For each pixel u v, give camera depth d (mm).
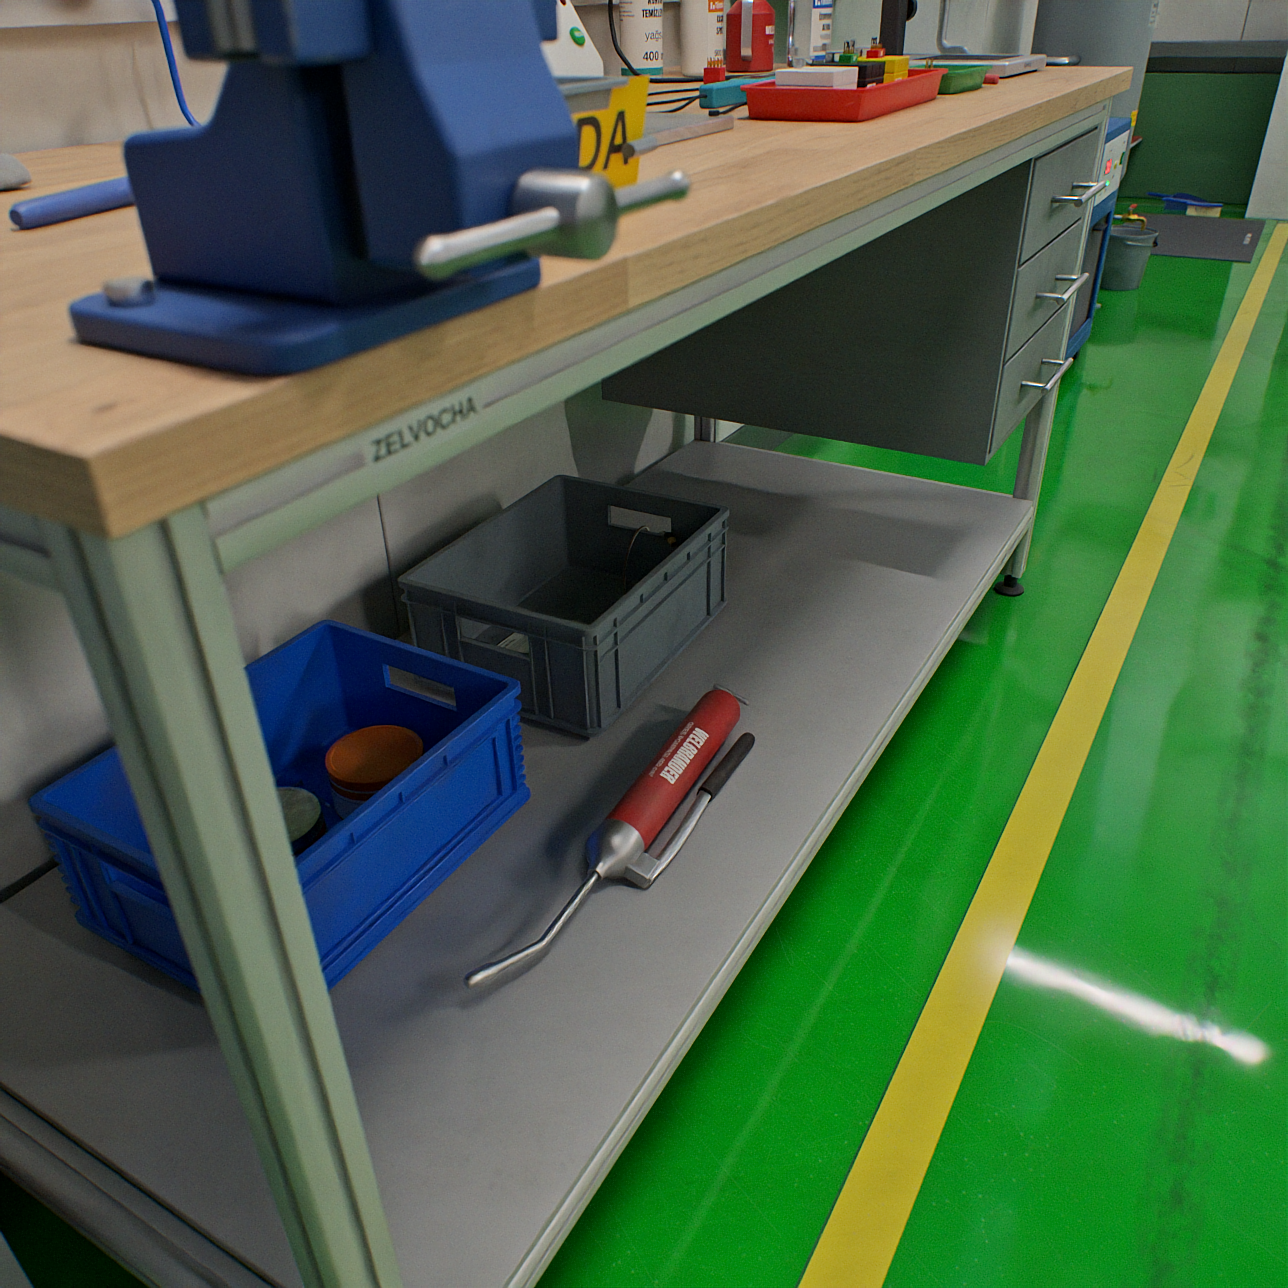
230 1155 887
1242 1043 1193
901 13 1592
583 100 621
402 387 431
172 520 376
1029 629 1967
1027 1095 1143
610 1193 1061
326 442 403
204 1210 847
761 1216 1037
